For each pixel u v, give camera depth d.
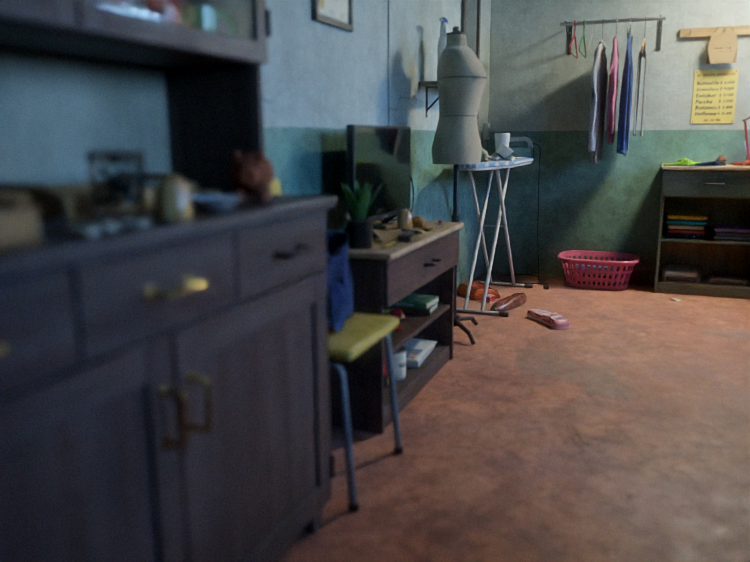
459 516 1.854
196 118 1.713
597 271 4.530
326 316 1.690
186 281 1.168
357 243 2.329
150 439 1.119
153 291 1.080
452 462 2.163
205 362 1.249
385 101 3.128
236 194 1.495
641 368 3.025
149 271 1.083
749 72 4.351
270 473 1.500
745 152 4.442
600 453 2.218
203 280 1.161
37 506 0.920
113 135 1.574
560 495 1.962
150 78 1.674
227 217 1.237
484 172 5.009
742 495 1.955
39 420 0.905
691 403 2.628
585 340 3.444
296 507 1.627
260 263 1.388
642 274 4.810
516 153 4.630
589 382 2.858
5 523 0.875
